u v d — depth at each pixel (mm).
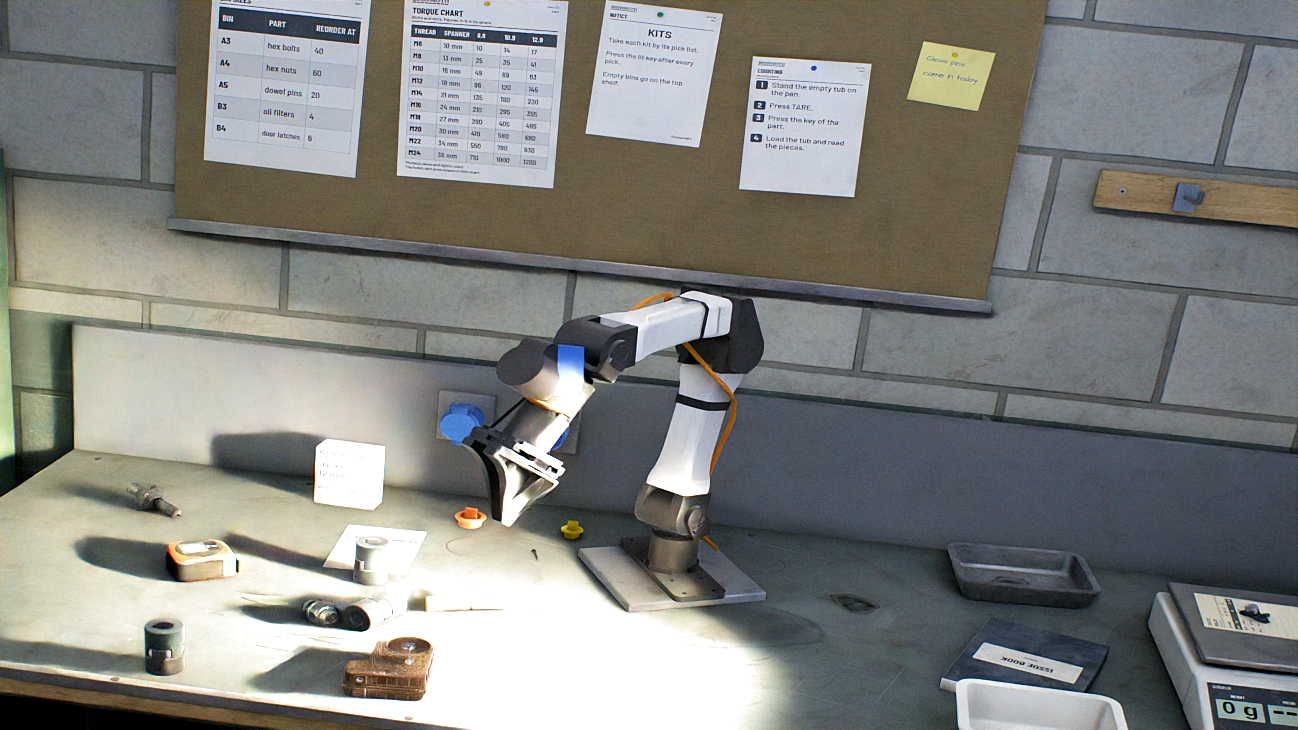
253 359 2244
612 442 2227
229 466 2316
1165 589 2154
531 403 1723
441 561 2047
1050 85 1987
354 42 2056
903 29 1968
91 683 1666
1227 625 1850
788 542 2211
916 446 2175
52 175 2195
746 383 2190
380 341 2232
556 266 2137
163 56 2110
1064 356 2121
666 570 2014
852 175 2045
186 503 2167
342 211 2148
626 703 1714
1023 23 1947
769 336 2160
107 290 2252
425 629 1850
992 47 1963
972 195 2037
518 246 2137
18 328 2293
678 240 2107
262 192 2151
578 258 2133
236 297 2232
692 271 2118
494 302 2189
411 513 2201
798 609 1993
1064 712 1714
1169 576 2201
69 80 2139
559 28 2017
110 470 2264
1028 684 1803
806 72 2001
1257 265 2043
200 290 2235
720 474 2226
